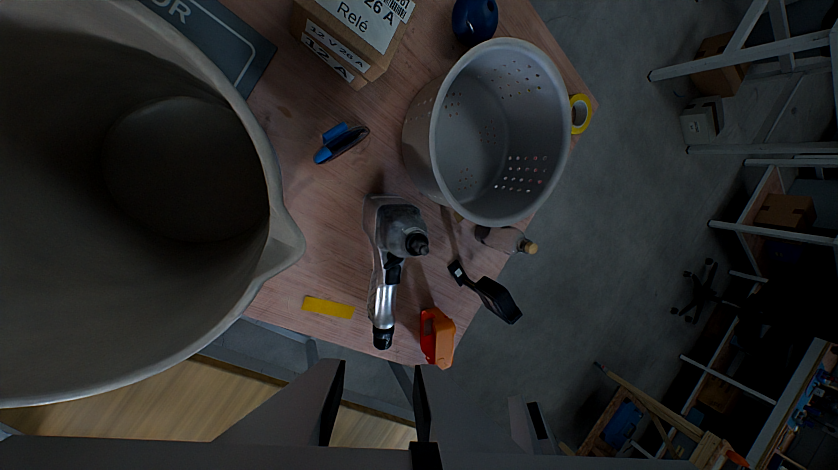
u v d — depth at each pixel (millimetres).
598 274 2157
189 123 269
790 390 2484
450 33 358
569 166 1767
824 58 2891
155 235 267
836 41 1238
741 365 3216
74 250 184
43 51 137
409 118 339
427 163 306
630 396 2318
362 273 385
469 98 388
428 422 83
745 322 2335
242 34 274
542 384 2191
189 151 274
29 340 122
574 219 1900
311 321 371
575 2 1504
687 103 2116
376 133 349
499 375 1957
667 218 2374
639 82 1850
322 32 238
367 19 236
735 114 2433
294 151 317
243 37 275
